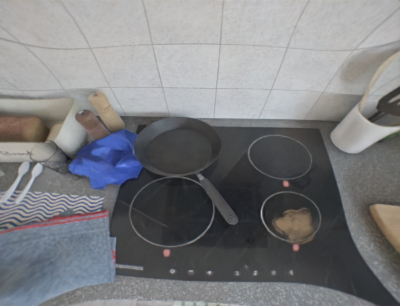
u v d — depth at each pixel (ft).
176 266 1.451
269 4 1.171
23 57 1.603
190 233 1.591
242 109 2.153
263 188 1.798
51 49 1.508
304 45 1.405
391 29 1.352
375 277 1.410
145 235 1.585
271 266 1.433
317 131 2.160
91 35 1.387
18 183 1.866
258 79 1.764
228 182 1.834
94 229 1.594
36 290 1.324
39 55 1.566
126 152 1.981
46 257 1.454
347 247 1.490
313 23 1.262
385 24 1.323
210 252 1.508
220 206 1.486
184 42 1.453
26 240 1.532
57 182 1.873
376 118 1.519
